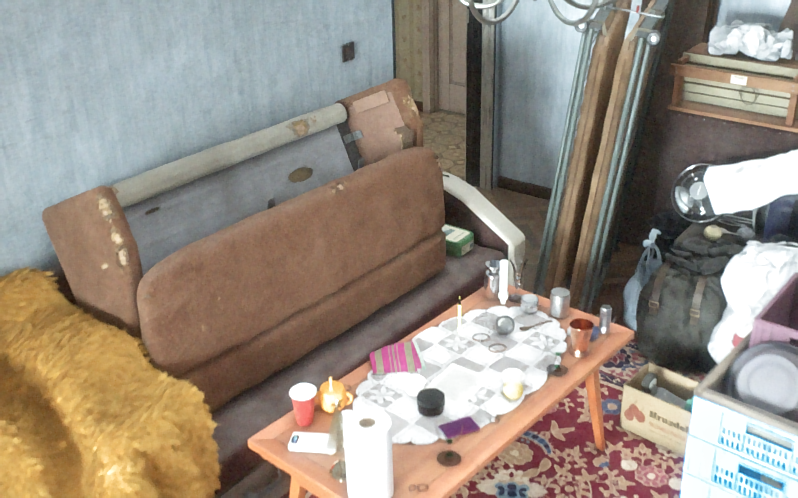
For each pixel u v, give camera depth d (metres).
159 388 2.695
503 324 3.209
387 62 4.429
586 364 3.008
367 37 4.260
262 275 3.011
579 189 3.667
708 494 2.485
